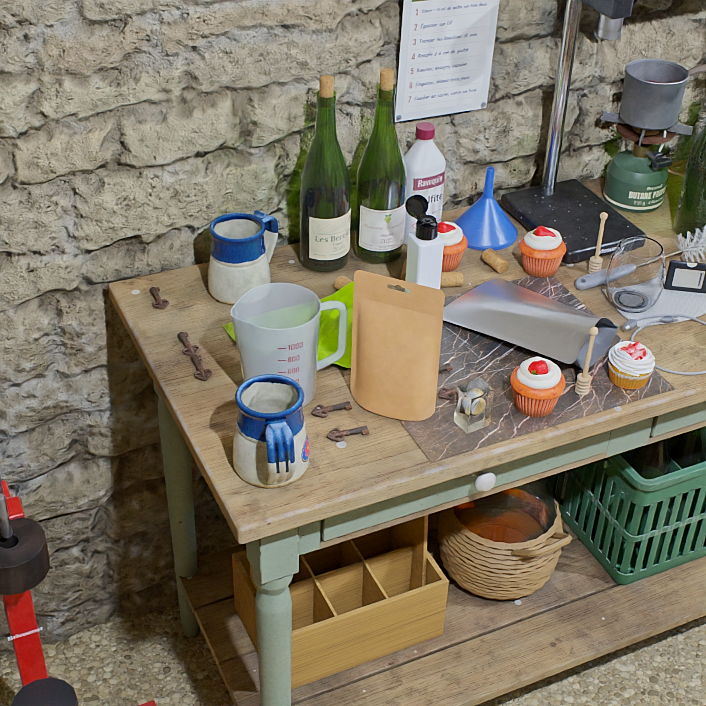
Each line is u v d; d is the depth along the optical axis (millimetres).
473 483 1650
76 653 2242
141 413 2033
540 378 1561
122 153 1756
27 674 1828
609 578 2194
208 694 2174
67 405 1961
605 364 1698
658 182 2038
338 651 1966
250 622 2020
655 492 2044
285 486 1474
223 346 1712
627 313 1806
